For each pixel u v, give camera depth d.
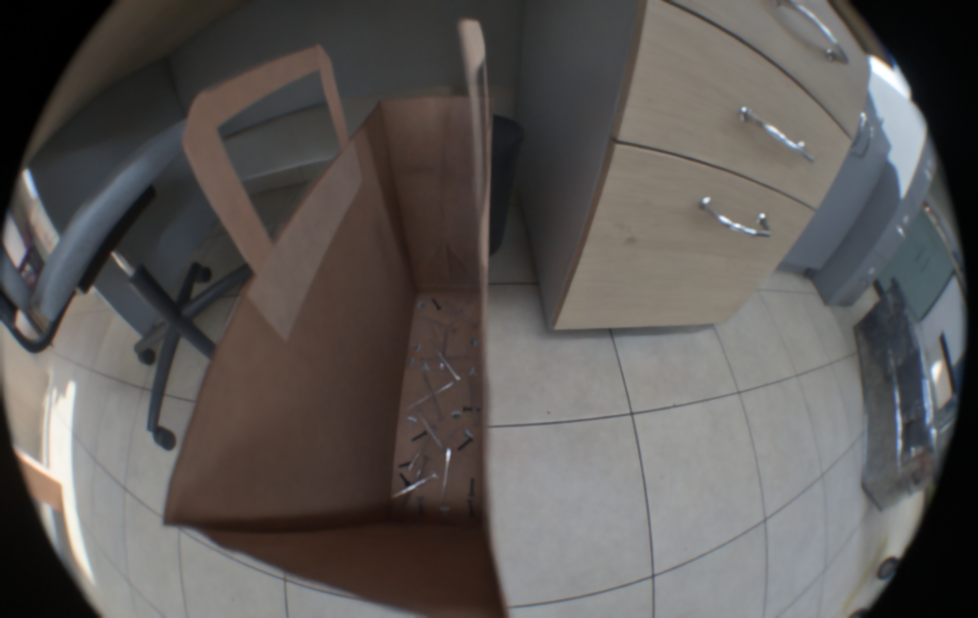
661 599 0.274
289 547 0.091
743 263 0.366
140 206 0.250
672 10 0.115
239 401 0.117
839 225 0.454
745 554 0.284
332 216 0.213
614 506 0.384
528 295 0.620
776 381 0.491
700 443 0.431
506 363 0.531
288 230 0.155
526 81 0.567
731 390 0.488
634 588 0.297
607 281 0.406
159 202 0.509
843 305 0.647
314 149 0.828
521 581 0.322
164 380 0.379
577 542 0.355
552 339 0.561
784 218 0.278
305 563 0.074
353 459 0.271
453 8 0.465
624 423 0.464
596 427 0.462
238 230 0.111
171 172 0.530
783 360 0.522
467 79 0.642
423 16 0.478
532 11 0.410
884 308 0.374
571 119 0.336
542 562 0.339
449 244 0.509
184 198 0.623
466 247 0.516
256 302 0.132
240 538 0.074
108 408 0.367
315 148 0.826
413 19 0.482
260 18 0.355
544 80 0.427
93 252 0.127
